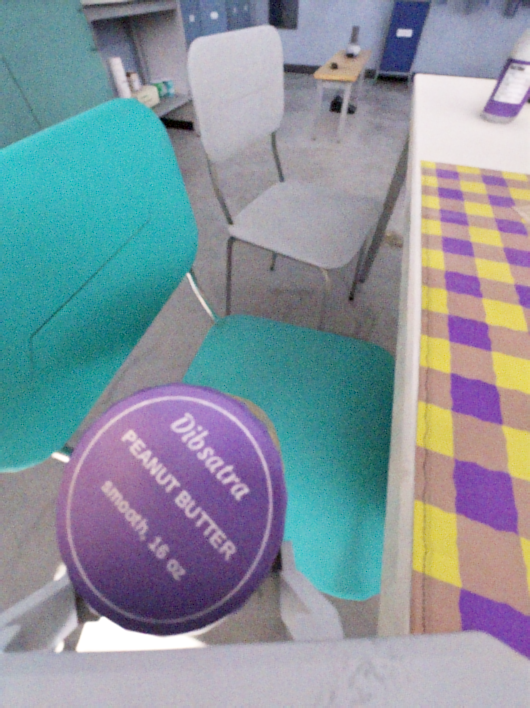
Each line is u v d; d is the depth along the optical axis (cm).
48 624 9.3
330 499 40.7
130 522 9.5
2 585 68.6
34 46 115.1
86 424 93.4
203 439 10.1
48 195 23.7
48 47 119.9
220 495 9.6
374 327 118.7
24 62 113.4
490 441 17.1
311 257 75.0
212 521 9.5
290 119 285.7
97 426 10.3
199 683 6.1
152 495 9.7
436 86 71.1
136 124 31.2
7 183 20.9
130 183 31.7
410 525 14.6
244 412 10.3
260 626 64.5
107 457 10.0
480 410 18.3
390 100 329.7
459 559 13.6
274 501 9.6
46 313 25.3
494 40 337.0
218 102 65.4
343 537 38.0
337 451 44.8
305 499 40.7
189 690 6.0
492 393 19.0
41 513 78.0
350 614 65.7
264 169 213.1
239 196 187.5
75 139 25.2
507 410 18.3
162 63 230.5
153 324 119.8
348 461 43.9
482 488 15.5
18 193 21.6
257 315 122.9
